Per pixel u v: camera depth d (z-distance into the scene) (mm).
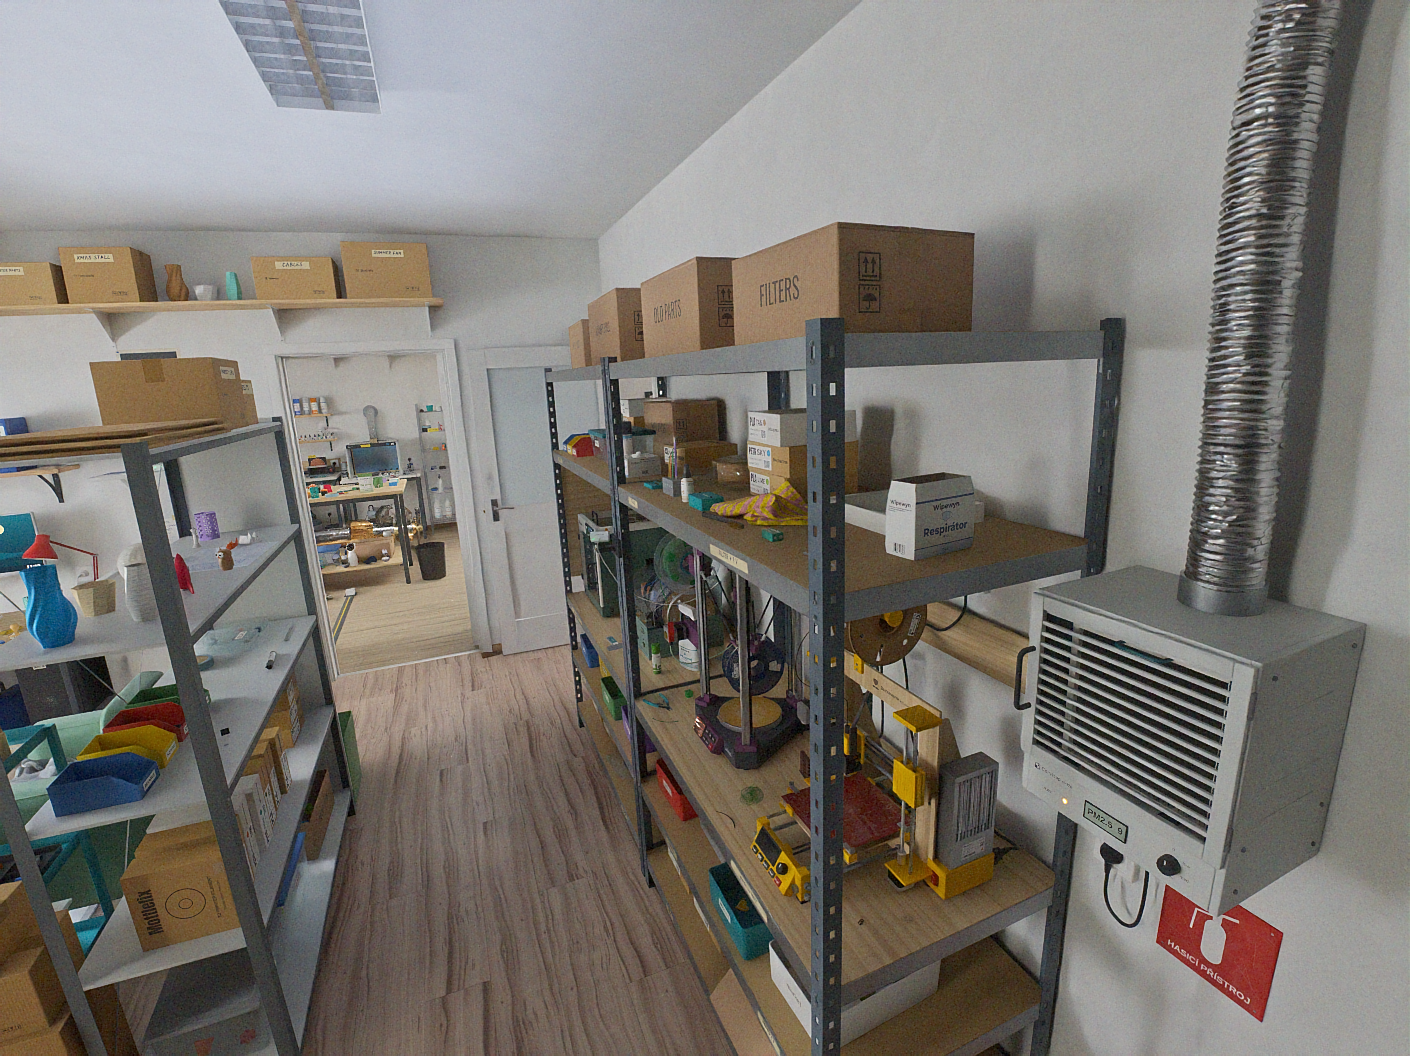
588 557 3203
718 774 1732
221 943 1489
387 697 3817
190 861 1476
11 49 1515
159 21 1468
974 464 1437
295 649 2233
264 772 1902
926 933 1204
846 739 1354
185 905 1481
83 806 1361
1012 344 986
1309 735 807
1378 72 736
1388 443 778
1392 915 820
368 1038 1771
